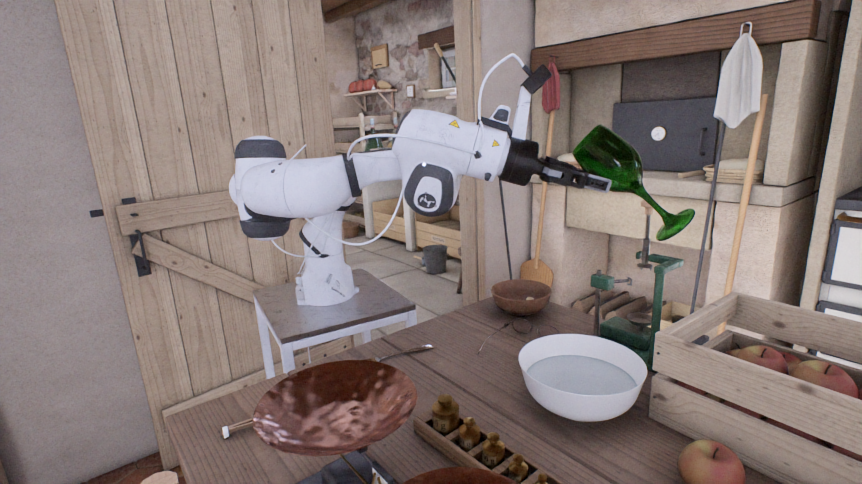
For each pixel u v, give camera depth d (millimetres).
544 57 2671
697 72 2327
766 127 2145
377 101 5483
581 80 2835
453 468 491
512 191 2897
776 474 617
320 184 835
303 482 628
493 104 2668
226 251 1795
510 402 816
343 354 1014
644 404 791
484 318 1157
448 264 4093
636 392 703
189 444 751
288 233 1962
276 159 960
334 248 1326
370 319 1254
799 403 578
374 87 5131
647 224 907
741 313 847
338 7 5051
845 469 552
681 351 690
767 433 615
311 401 626
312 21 1888
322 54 1941
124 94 1492
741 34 1867
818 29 1858
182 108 1613
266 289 1497
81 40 1398
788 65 1817
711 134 2308
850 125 1761
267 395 603
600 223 2619
